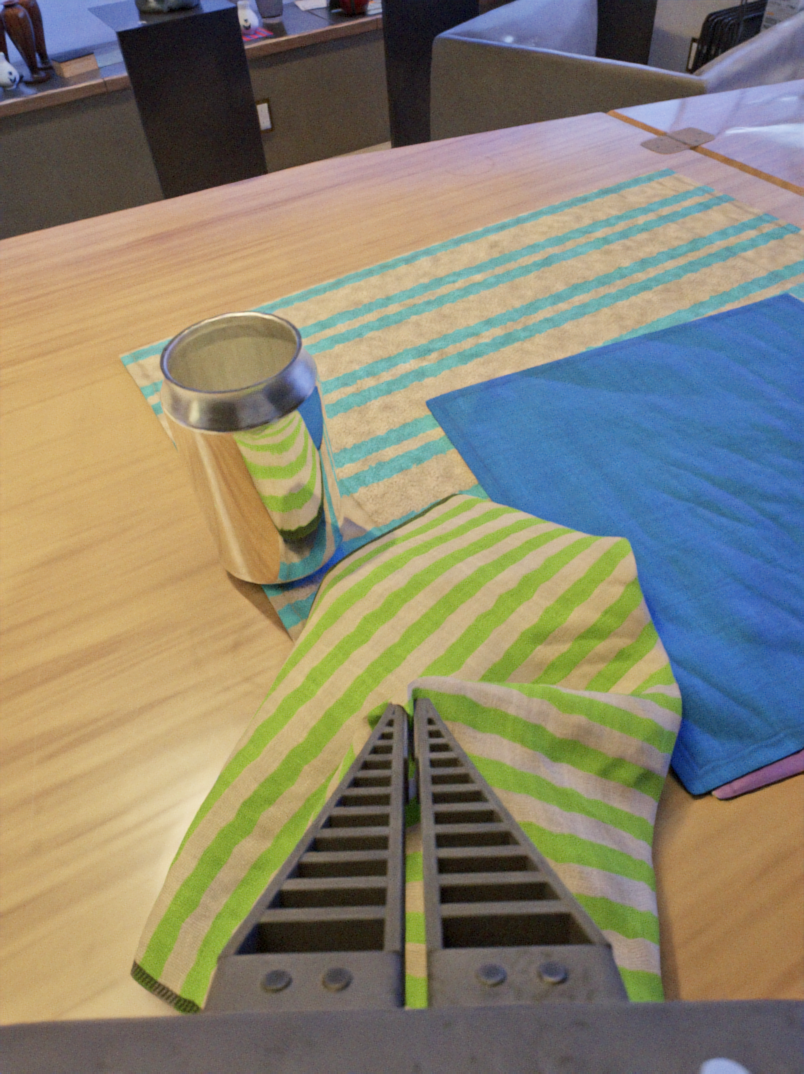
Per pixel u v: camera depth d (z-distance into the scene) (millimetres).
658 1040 96
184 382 333
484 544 335
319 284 563
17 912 276
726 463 399
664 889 266
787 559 353
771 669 316
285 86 2915
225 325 324
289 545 342
